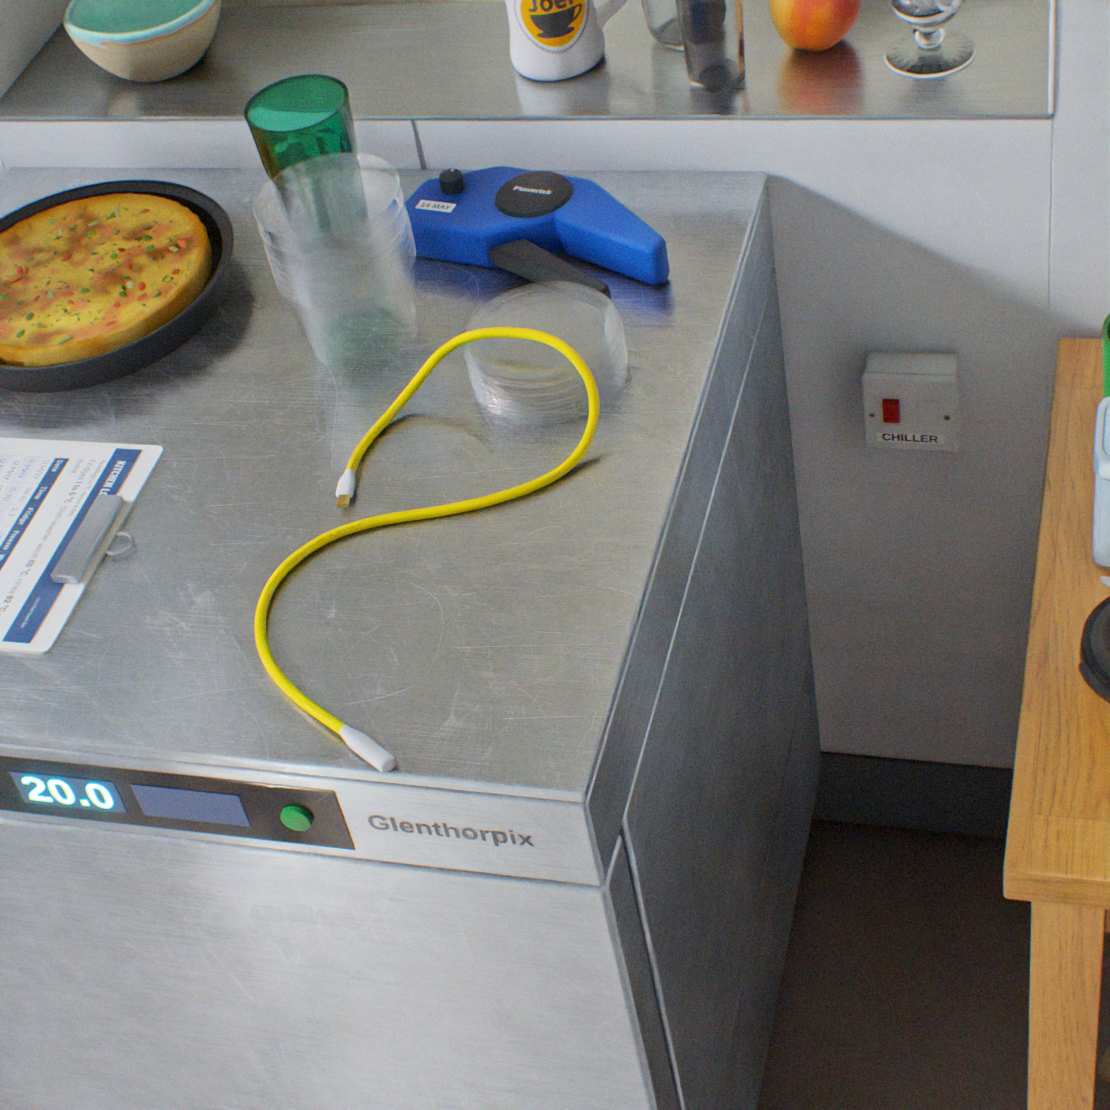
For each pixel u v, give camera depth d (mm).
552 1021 1429
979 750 2155
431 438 1501
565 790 1228
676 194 1689
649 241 1575
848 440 1890
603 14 1750
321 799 1299
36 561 1463
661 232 1651
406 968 1429
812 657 2117
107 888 1456
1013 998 2089
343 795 1291
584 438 1448
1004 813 2209
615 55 1772
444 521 1429
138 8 1919
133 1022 1595
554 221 1628
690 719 1519
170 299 1630
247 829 1346
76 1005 1599
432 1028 1480
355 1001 1481
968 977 2117
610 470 1441
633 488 1422
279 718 1311
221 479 1505
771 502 1810
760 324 1707
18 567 1462
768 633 1836
